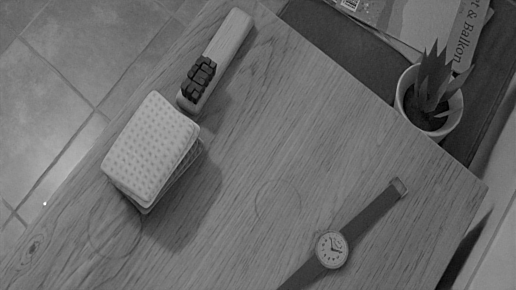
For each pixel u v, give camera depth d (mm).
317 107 816
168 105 749
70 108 1689
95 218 758
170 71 829
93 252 743
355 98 822
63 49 1751
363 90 826
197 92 783
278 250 750
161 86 821
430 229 763
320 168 787
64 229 752
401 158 794
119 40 1764
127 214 761
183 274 738
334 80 830
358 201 774
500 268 518
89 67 1733
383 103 820
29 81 1714
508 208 546
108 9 1799
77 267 736
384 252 752
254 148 794
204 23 855
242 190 775
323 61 839
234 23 836
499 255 522
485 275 516
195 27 853
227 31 832
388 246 755
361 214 764
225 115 809
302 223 763
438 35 1240
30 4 1801
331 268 735
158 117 741
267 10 865
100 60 1741
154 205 754
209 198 771
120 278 734
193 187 775
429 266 747
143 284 732
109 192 770
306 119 810
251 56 839
